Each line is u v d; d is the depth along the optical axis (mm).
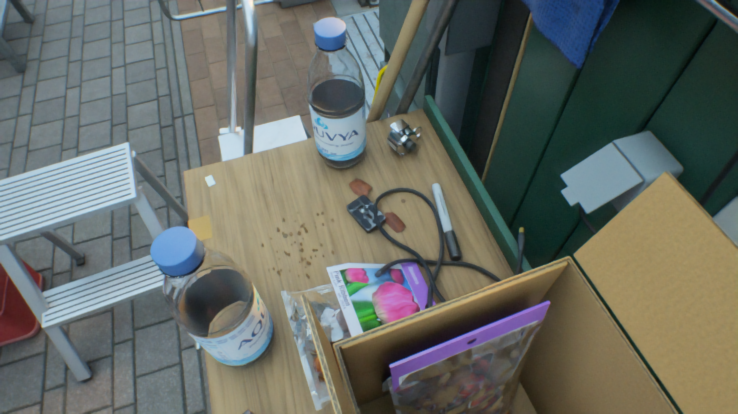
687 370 310
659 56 518
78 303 1361
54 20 2605
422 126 841
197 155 2001
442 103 1001
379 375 478
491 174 1045
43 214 1245
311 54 2364
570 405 467
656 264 321
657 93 535
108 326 1580
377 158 802
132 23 2562
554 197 814
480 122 1023
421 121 848
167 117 2139
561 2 546
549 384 500
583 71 648
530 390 559
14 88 2290
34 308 1337
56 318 1337
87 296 1374
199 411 1421
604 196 539
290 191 768
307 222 733
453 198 749
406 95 833
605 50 596
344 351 357
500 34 836
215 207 755
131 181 1298
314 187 771
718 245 284
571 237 797
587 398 428
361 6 2570
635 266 336
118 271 1418
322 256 698
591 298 371
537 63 750
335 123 682
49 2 2712
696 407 308
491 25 832
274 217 740
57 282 1679
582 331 400
